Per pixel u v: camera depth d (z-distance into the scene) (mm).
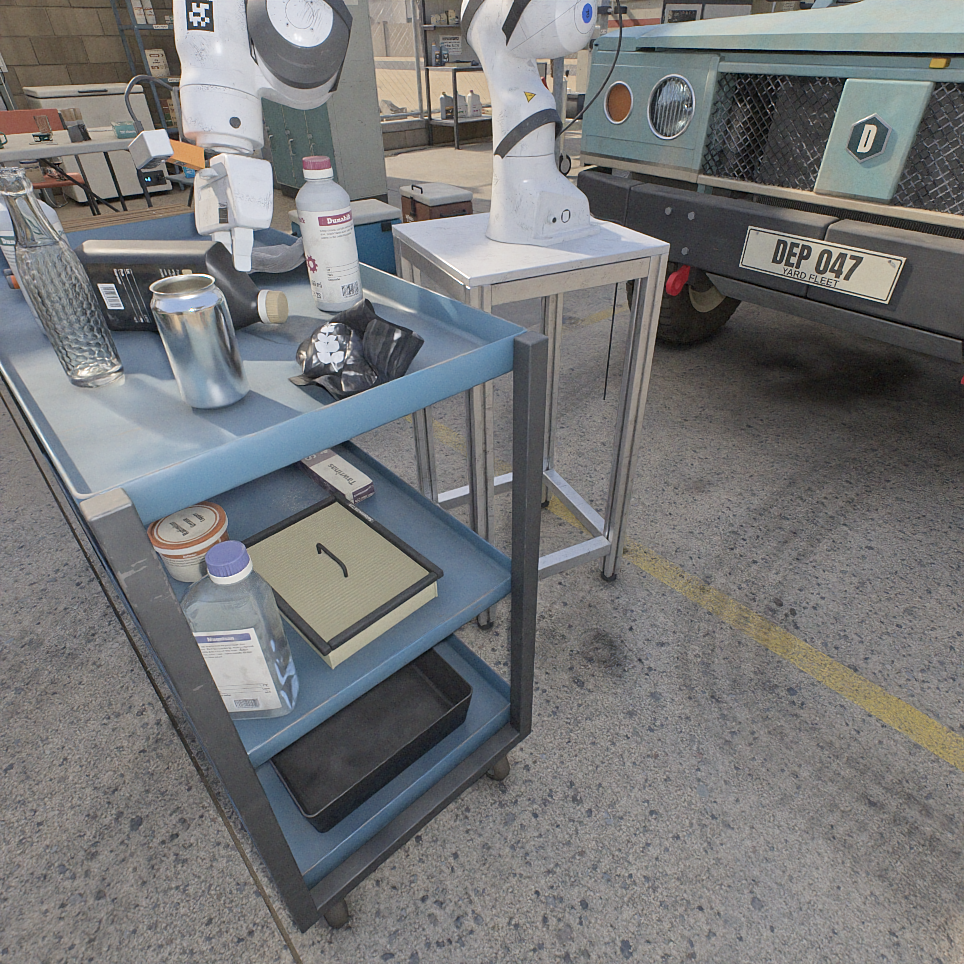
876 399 2369
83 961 965
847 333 2886
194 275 594
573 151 7511
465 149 7802
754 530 1761
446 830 1110
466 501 1707
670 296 2497
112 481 527
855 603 1532
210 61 679
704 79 1707
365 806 981
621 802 1145
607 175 2050
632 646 1435
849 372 2559
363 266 890
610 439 2170
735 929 982
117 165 5422
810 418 2263
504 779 1184
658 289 1154
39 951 977
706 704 1309
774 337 2865
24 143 3185
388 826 959
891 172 1471
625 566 1651
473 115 8102
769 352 2733
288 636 843
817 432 2183
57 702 1342
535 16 916
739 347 2782
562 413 2326
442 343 753
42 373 703
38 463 2127
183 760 1228
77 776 1206
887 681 1348
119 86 5203
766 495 1893
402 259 1266
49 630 1507
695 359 2689
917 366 2592
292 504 1083
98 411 628
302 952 968
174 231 1166
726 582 1597
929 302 1448
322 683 781
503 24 960
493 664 1401
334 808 915
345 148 4751
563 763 1208
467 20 1011
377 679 773
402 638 837
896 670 1371
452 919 999
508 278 1004
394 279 843
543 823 1117
